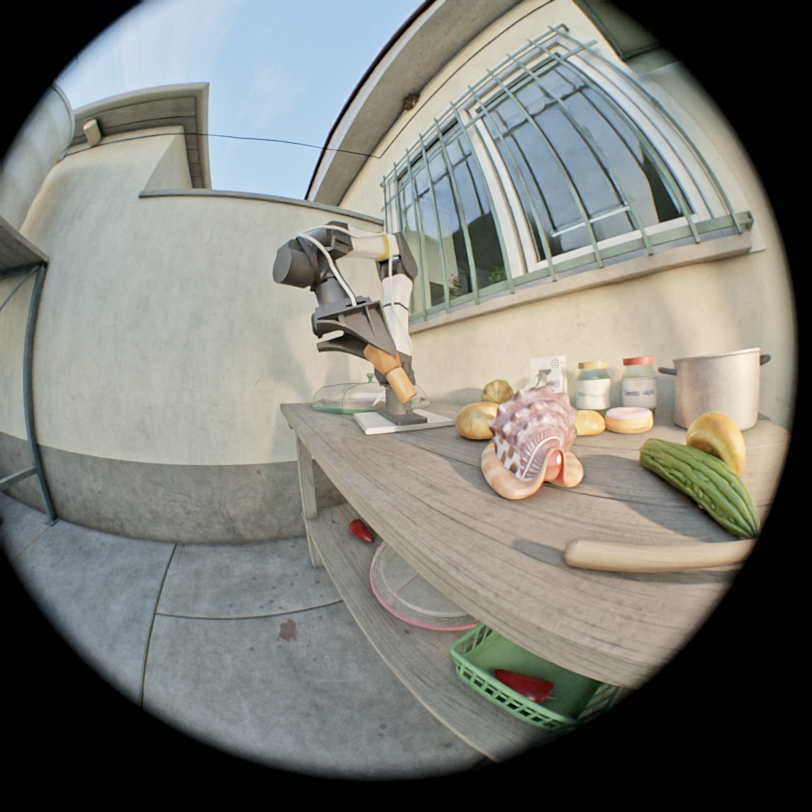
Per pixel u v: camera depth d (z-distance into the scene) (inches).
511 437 7.90
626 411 9.83
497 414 8.89
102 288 23.06
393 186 50.59
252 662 8.33
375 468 10.46
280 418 39.79
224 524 31.43
